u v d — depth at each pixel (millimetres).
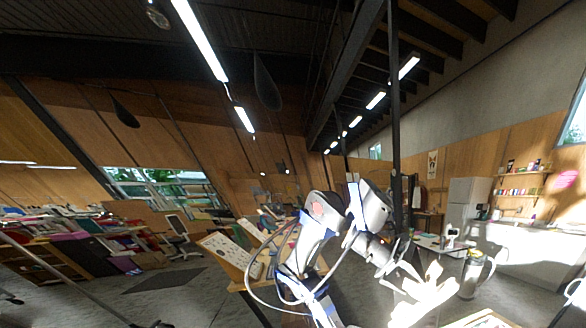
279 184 10953
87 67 6418
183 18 1008
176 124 8080
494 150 3439
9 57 5757
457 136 4017
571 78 2343
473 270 2385
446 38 3135
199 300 2642
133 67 6818
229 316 2298
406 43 3285
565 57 2328
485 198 3744
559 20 2269
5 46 5652
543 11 2357
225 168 9527
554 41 2362
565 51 2311
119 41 6375
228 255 1109
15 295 2787
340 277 3383
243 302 2594
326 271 1364
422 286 424
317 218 332
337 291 2895
